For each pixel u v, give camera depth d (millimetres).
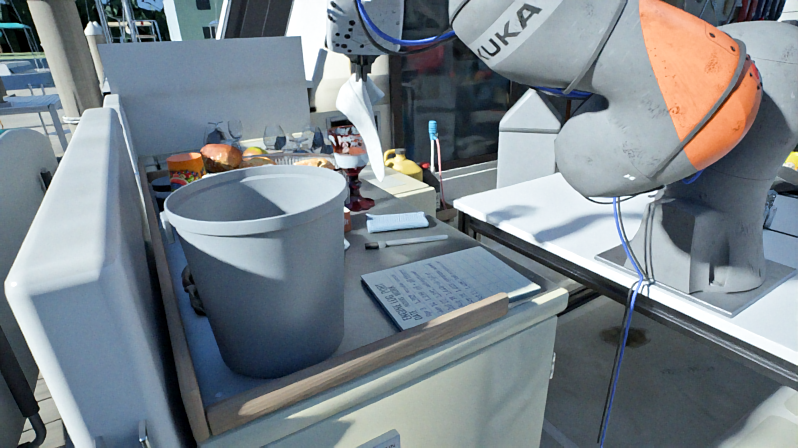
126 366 343
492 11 416
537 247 1079
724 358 1722
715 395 1553
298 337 466
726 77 403
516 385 640
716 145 437
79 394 332
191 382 394
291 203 565
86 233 351
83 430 343
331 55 2675
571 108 4205
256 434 435
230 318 446
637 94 428
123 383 346
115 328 329
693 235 759
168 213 417
